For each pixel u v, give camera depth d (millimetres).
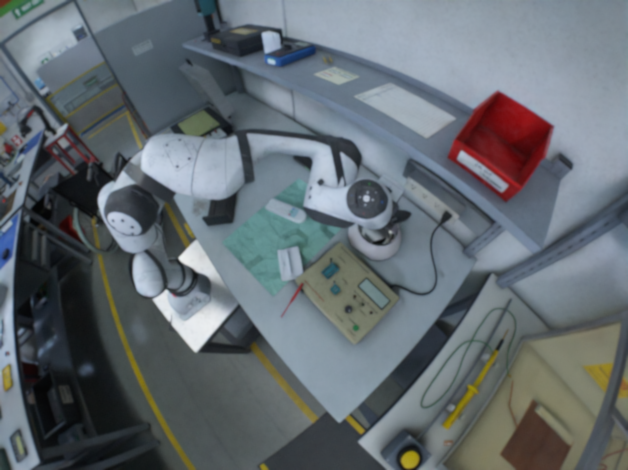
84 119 2939
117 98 3182
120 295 1615
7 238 892
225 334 1348
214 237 844
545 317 616
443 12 375
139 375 1299
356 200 373
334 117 965
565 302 519
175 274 669
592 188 331
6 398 433
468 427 480
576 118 294
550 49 260
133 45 815
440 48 447
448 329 1269
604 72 199
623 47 145
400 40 511
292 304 714
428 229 833
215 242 833
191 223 881
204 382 1310
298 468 1030
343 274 705
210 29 852
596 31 169
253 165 392
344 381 591
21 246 954
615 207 276
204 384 1303
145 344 1422
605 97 222
